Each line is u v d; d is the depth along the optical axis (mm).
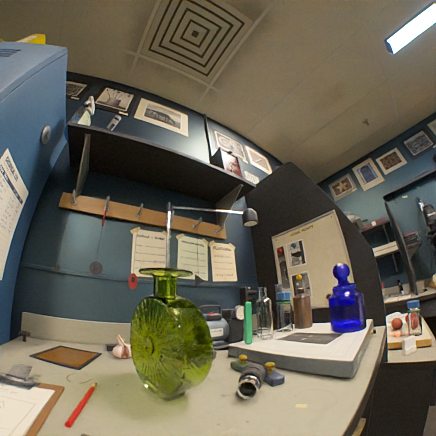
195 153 1063
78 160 620
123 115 903
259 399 182
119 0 450
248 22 580
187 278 741
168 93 1144
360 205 1498
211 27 640
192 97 1181
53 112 424
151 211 750
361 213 1484
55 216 566
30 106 288
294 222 768
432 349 172
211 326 513
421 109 572
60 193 600
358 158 1487
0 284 326
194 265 778
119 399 189
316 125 1255
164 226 756
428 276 710
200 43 756
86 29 581
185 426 138
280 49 710
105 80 960
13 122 251
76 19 499
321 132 1315
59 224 566
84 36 623
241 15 544
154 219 744
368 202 1402
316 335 361
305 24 493
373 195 1342
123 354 385
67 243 562
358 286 445
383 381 249
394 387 207
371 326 300
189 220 828
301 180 746
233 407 173
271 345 364
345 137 1281
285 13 468
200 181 791
